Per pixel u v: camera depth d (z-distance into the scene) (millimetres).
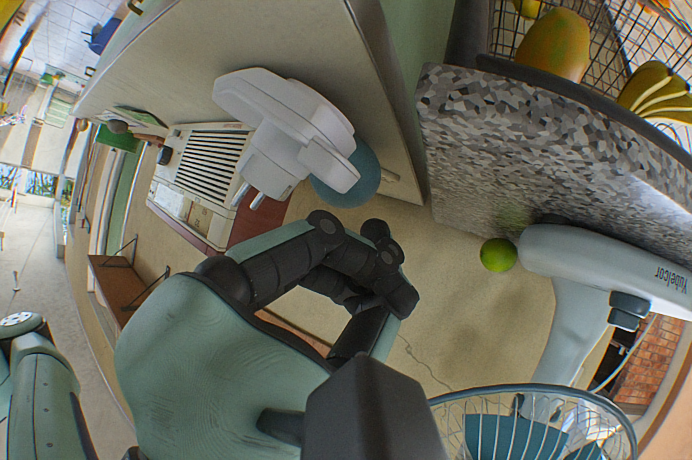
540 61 173
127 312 538
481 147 93
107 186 1258
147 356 52
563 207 107
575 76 158
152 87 172
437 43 243
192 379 52
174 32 84
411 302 136
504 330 342
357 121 161
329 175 111
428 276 404
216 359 59
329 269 153
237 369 59
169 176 288
